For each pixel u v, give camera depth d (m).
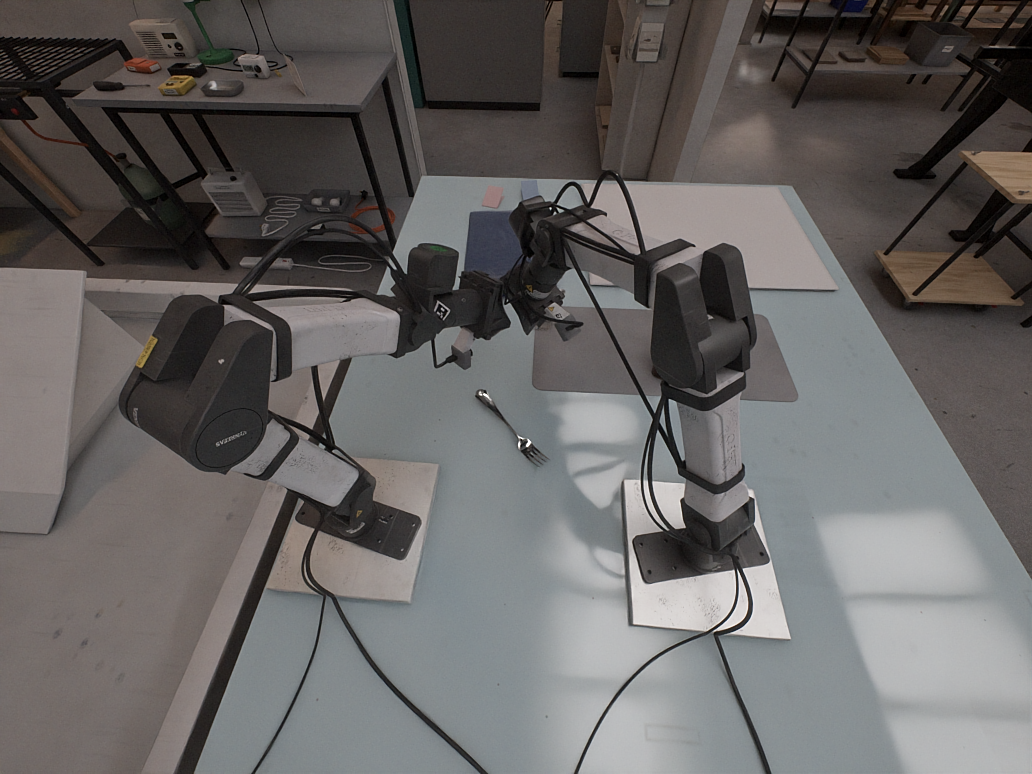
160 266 2.422
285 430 0.413
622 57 2.389
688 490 0.531
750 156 3.155
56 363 0.787
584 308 0.964
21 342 0.792
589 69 4.027
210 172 2.208
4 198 2.741
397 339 0.500
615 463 0.737
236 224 2.291
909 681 0.552
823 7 4.613
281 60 1.877
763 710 0.535
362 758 0.509
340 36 1.910
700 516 0.525
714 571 0.600
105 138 2.369
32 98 2.214
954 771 0.500
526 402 0.814
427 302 0.545
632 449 0.753
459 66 3.396
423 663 0.566
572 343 0.901
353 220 0.420
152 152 2.421
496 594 0.615
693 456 0.497
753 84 3.974
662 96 2.538
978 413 1.813
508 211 1.187
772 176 2.983
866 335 0.913
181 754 0.513
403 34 3.259
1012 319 2.143
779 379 0.842
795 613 0.599
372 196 2.451
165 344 0.324
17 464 0.779
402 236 1.132
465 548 0.654
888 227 2.616
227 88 1.680
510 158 3.153
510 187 1.276
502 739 0.519
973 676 0.555
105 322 0.891
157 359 0.323
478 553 0.649
